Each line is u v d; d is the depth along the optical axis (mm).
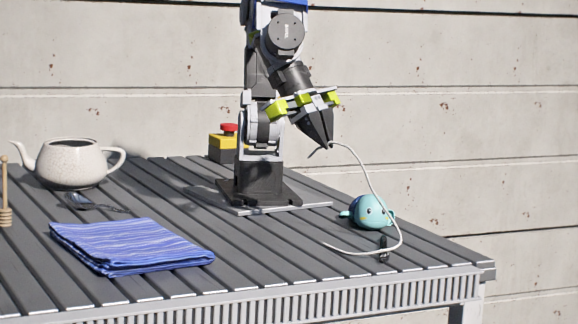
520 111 2564
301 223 1597
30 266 1313
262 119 1676
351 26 2287
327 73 2284
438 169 2485
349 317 1358
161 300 1204
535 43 2539
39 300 1174
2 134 1981
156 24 2076
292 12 1441
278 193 1720
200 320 1203
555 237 2711
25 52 1968
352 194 2385
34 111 2000
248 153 1730
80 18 2002
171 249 1370
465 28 2432
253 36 1540
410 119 2415
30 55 1973
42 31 1974
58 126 2028
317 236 1523
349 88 2324
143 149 2121
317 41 2255
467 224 2564
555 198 2681
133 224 1495
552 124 2622
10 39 1950
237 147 1752
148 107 2106
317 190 1858
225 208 1650
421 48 2386
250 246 1448
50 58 1992
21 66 1970
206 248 1446
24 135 2001
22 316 1152
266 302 1246
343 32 2281
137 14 2053
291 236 1515
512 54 2513
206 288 1249
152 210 1629
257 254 1409
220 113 2184
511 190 2606
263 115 1678
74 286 1230
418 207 2482
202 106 2161
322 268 1360
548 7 2533
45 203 1637
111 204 1654
